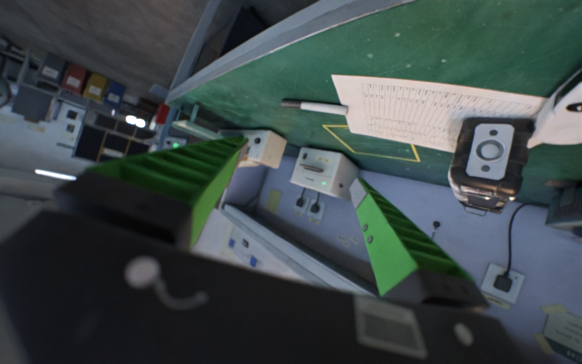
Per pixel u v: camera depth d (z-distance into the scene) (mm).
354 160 714
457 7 119
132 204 52
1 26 2378
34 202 2730
